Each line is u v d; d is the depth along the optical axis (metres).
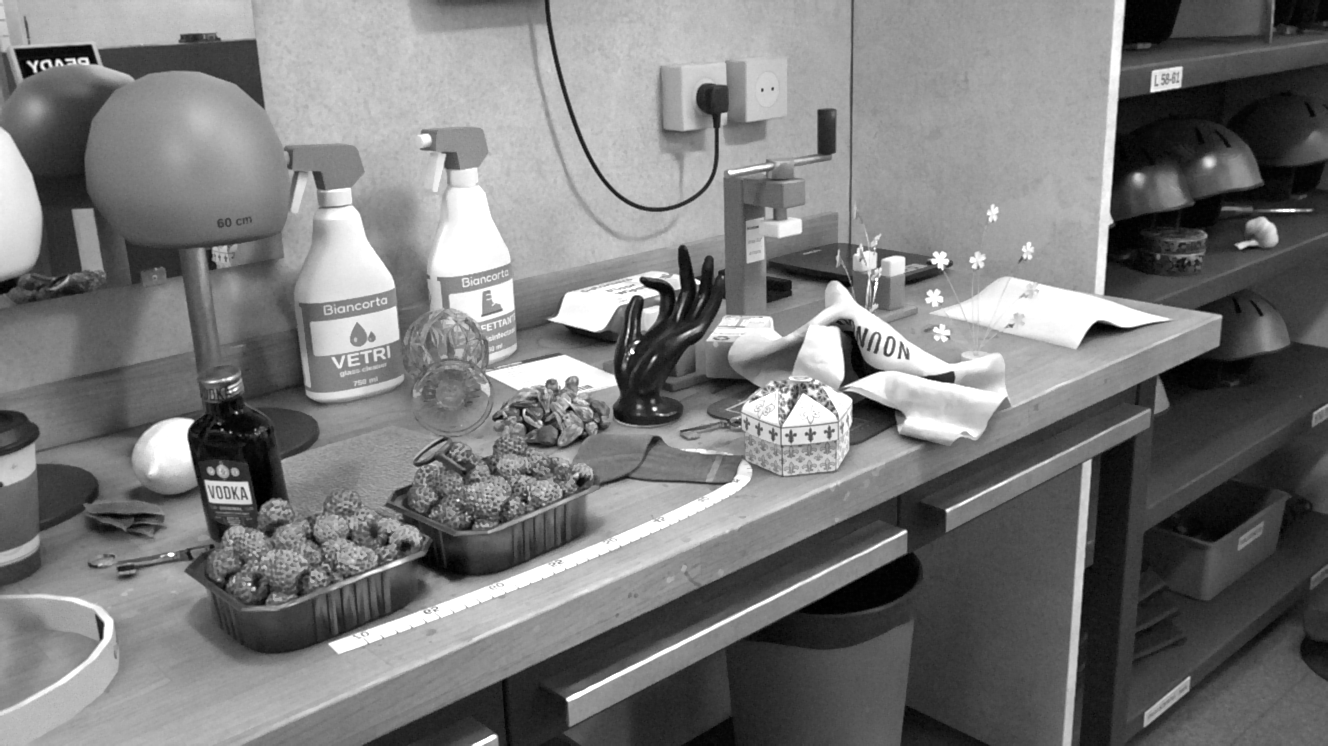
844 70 1.901
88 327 1.222
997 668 1.960
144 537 0.994
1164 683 2.160
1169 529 2.622
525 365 1.407
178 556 0.950
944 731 1.908
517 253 1.554
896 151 1.880
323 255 1.262
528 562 0.928
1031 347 1.410
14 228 0.952
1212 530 2.721
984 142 1.764
